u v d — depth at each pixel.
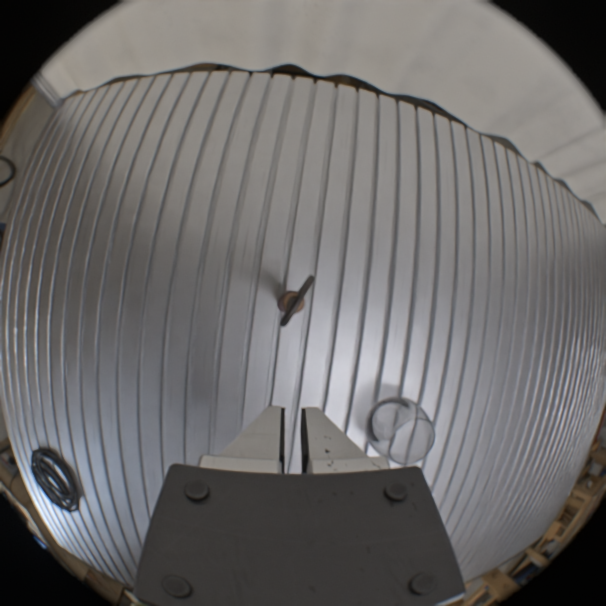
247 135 0.396
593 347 0.502
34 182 0.346
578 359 0.487
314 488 0.058
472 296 0.442
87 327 0.362
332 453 0.091
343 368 0.409
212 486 0.056
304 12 0.266
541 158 0.457
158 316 0.378
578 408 0.493
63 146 0.350
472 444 0.438
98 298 0.365
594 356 0.503
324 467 0.081
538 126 0.364
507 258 0.450
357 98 0.432
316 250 0.418
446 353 0.440
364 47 0.336
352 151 0.428
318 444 0.096
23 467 0.317
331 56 0.360
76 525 0.336
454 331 0.432
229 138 0.404
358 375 0.411
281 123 0.414
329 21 0.271
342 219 0.411
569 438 0.490
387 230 0.420
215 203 0.401
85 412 0.357
